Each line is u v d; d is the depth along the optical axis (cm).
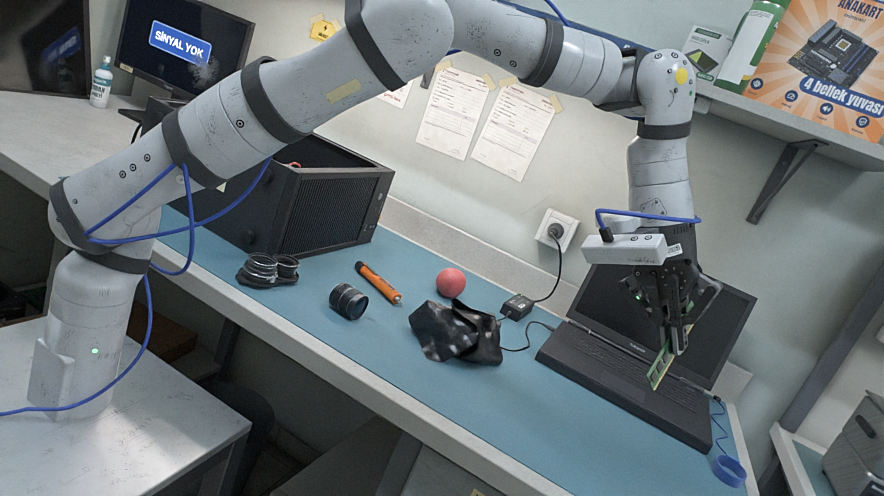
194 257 92.9
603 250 61.0
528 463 73.4
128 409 75.4
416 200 148.2
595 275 124.1
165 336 167.5
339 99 54.4
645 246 57.5
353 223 121.6
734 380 121.1
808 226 113.6
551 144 132.2
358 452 131.2
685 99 62.1
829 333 114.6
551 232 125.1
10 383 71.8
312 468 121.0
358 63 51.6
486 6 57.6
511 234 139.1
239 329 173.1
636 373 110.3
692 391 112.6
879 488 86.4
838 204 111.0
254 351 178.0
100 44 167.1
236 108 54.3
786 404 119.6
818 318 115.1
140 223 65.1
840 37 94.4
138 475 66.3
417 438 75.2
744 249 118.9
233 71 150.5
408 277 120.6
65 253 106.2
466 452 72.5
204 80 154.1
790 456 104.4
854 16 93.2
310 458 173.4
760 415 122.0
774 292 117.7
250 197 99.8
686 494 80.2
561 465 75.7
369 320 95.1
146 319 171.8
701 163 120.0
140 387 80.2
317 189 102.8
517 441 77.3
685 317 67.7
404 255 133.2
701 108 97.4
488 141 138.0
